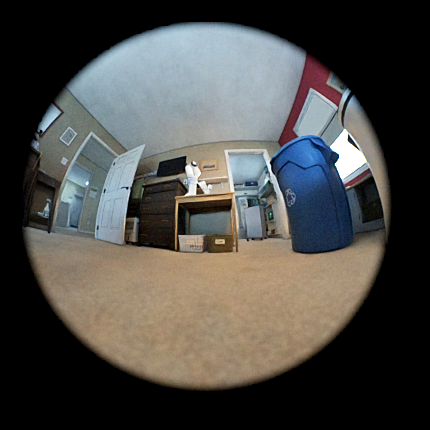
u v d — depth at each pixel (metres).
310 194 0.487
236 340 0.080
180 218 1.693
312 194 0.473
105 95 0.634
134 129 1.667
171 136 2.096
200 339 0.090
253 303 0.191
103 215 1.442
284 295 0.181
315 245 0.417
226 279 0.394
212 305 0.210
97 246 0.756
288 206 0.719
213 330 0.114
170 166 2.194
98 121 1.062
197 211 1.938
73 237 0.750
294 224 0.634
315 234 0.432
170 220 1.488
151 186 1.746
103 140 1.392
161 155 2.566
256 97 1.124
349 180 0.476
